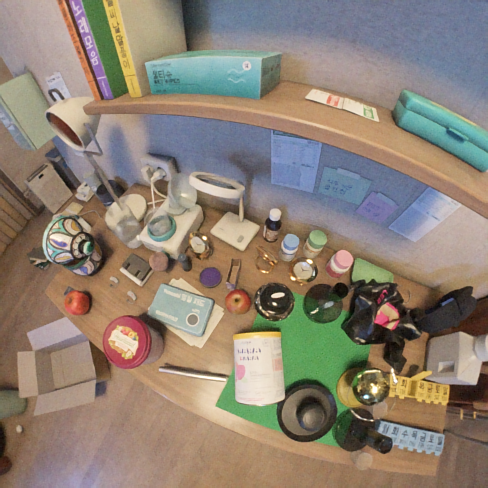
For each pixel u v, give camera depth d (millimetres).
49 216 1626
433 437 243
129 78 204
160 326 449
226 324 459
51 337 843
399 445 251
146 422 788
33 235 1485
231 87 196
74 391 701
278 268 542
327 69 230
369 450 271
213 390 372
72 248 388
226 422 332
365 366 387
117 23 137
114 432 725
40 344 812
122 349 317
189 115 211
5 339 902
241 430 322
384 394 252
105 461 612
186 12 209
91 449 637
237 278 513
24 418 636
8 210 1308
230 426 327
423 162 144
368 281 512
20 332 960
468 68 126
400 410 315
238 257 560
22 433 578
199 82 200
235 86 194
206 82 198
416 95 163
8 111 383
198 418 830
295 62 240
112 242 583
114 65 209
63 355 931
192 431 785
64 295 472
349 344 421
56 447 591
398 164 155
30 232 1507
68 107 285
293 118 171
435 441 237
